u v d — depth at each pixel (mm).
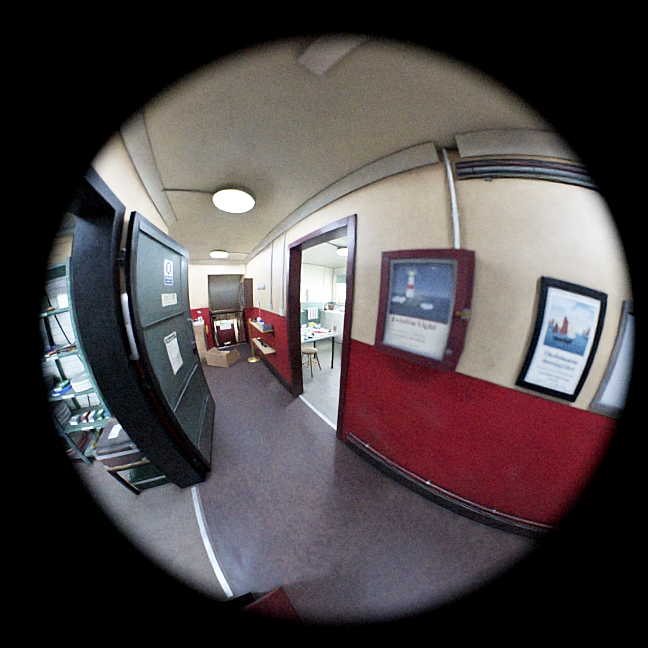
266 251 2086
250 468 875
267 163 538
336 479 904
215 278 3232
